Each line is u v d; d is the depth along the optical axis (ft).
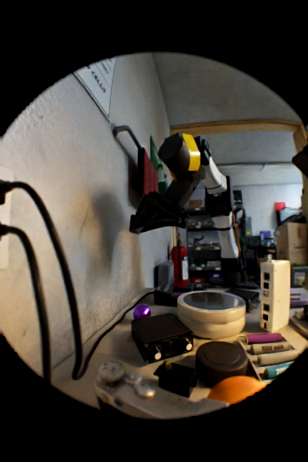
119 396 0.327
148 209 1.158
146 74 2.744
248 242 10.400
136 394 0.338
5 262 0.529
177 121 6.033
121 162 1.651
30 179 0.656
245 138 6.941
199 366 0.646
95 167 1.180
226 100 4.880
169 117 5.813
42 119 0.685
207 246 11.430
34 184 0.678
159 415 0.270
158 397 0.349
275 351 0.708
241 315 0.996
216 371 0.582
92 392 0.551
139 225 1.206
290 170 9.833
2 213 0.522
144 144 2.540
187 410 0.291
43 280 0.717
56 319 0.771
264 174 10.757
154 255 3.011
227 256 2.144
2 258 0.518
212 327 0.956
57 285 0.801
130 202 1.880
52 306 0.755
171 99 4.952
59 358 0.747
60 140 0.823
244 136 6.801
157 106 3.798
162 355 0.788
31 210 0.666
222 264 2.245
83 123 1.016
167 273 2.853
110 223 1.396
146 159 1.874
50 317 0.735
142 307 1.212
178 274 4.482
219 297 1.246
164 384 0.585
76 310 0.386
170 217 1.129
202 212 13.481
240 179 11.825
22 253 0.618
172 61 3.525
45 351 0.289
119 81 1.557
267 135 6.564
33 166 0.667
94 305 1.116
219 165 9.584
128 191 1.828
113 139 1.468
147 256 2.532
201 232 13.502
